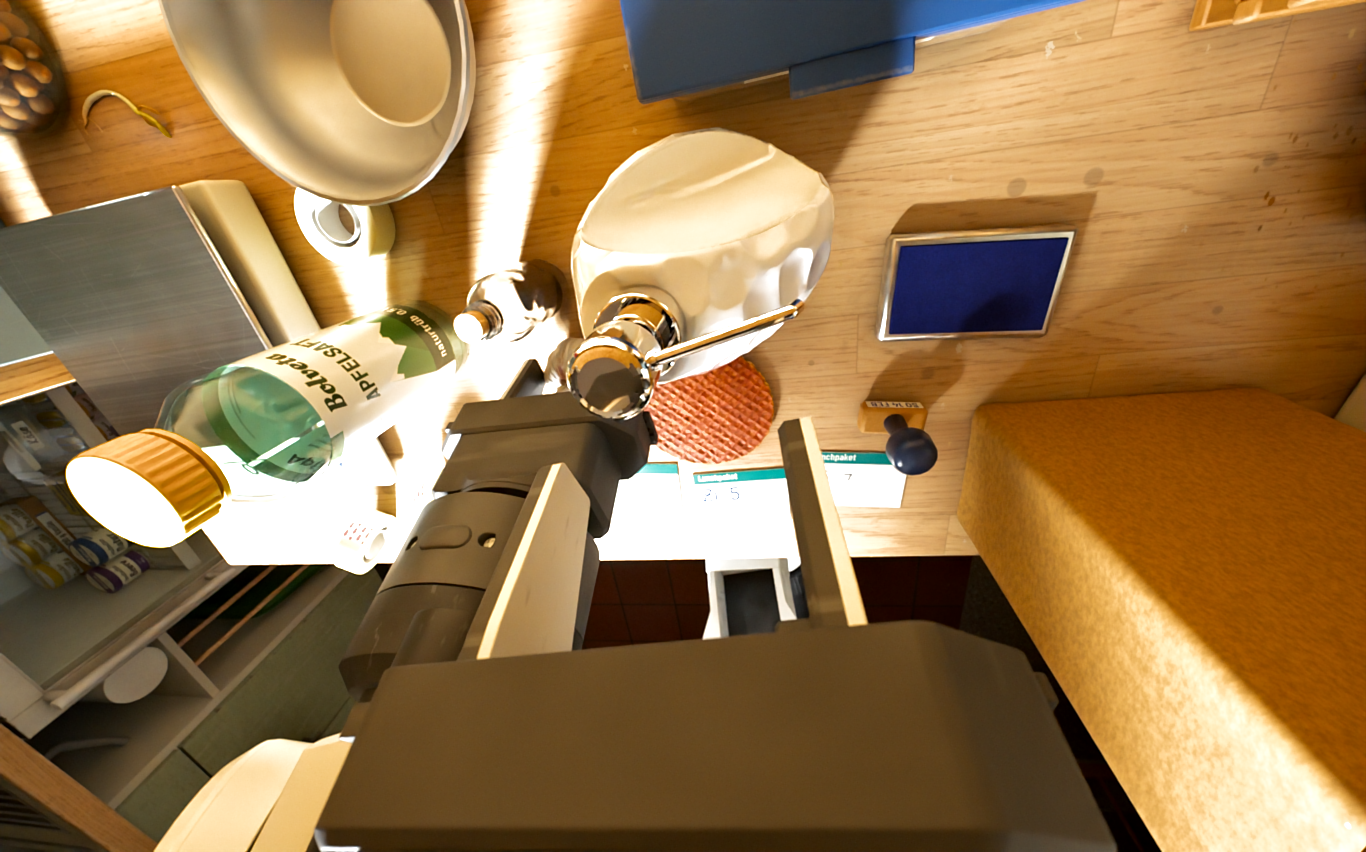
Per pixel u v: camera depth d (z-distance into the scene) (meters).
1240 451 0.246
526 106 0.279
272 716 1.290
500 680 0.076
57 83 0.307
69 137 0.323
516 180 0.298
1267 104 0.236
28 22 0.292
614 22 0.255
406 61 0.272
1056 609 0.247
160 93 0.302
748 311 0.185
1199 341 0.290
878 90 0.254
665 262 0.169
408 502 0.441
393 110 0.285
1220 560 0.190
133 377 0.347
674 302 0.171
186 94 0.300
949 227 0.279
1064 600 0.240
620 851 0.058
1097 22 0.230
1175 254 0.271
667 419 0.358
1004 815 0.050
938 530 0.379
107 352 0.339
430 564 0.178
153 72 0.296
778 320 0.123
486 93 0.278
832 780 0.055
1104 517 0.217
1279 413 0.270
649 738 0.064
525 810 0.062
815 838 0.053
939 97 0.252
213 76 0.244
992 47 0.240
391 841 0.065
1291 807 0.139
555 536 0.125
